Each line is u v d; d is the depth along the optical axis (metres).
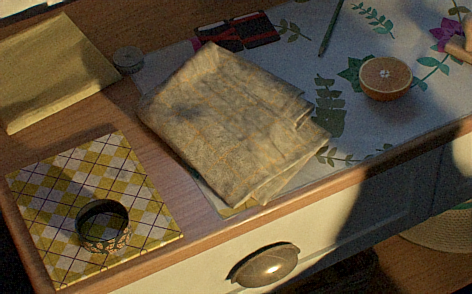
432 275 1.643
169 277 1.120
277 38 1.305
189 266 1.124
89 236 1.084
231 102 1.185
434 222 1.706
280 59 1.280
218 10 1.358
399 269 1.655
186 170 1.152
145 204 1.113
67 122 1.217
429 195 1.290
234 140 1.139
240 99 1.191
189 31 1.329
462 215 1.709
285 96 1.202
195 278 1.163
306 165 1.149
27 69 1.276
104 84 1.249
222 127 1.152
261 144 1.136
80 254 1.067
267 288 1.250
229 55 1.252
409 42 1.293
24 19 1.383
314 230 1.221
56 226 1.096
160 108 1.180
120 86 1.259
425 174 1.245
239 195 1.108
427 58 1.270
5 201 1.131
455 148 1.237
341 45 1.295
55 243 1.079
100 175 1.147
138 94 1.247
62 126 1.213
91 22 1.353
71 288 1.041
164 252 1.070
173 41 1.316
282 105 1.193
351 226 1.260
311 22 1.330
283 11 1.349
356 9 1.346
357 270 1.605
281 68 1.268
